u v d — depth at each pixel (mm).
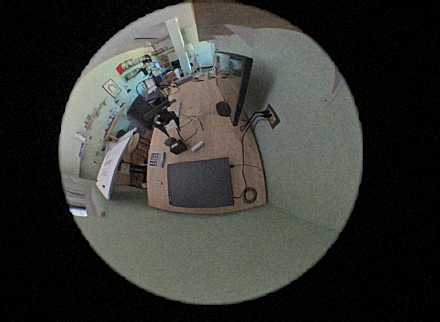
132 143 744
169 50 1738
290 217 138
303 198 120
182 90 768
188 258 77
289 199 190
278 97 197
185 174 389
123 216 159
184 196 353
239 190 378
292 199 173
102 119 635
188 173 389
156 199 402
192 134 518
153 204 391
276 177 302
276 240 81
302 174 146
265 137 378
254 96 370
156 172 464
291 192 188
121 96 1072
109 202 189
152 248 76
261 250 72
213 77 795
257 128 449
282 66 92
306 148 130
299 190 148
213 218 325
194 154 471
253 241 118
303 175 141
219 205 323
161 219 274
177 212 395
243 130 449
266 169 399
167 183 395
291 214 150
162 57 2052
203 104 609
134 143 734
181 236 174
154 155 492
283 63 79
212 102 605
